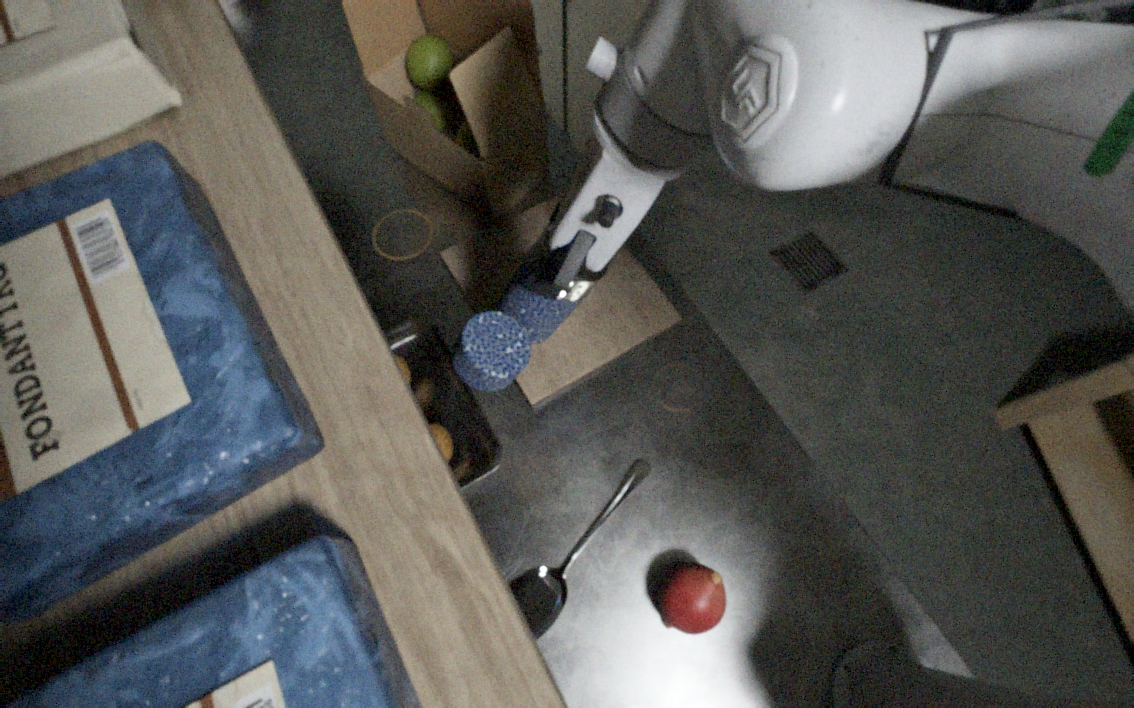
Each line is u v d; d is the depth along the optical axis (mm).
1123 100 194
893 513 1499
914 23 198
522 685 223
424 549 244
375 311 740
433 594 237
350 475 257
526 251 756
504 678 224
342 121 871
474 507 640
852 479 1536
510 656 227
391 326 731
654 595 602
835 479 1536
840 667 564
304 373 277
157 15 380
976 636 1383
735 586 605
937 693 444
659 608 597
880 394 1631
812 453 1565
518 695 222
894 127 204
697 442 667
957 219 1868
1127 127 191
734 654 579
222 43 369
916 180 268
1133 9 189
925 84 199
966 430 1586
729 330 1716
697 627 535
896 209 1887
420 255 773
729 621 591
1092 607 1406
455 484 261
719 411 682
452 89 834
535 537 626
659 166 330
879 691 510
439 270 764
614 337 704
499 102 651
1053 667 1355
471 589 237
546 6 1324
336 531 247
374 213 802
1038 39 218
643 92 283
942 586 1428
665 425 675
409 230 790
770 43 194
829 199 1905
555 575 609
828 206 1894
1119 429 1490
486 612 234
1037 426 1496
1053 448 1472
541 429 675
